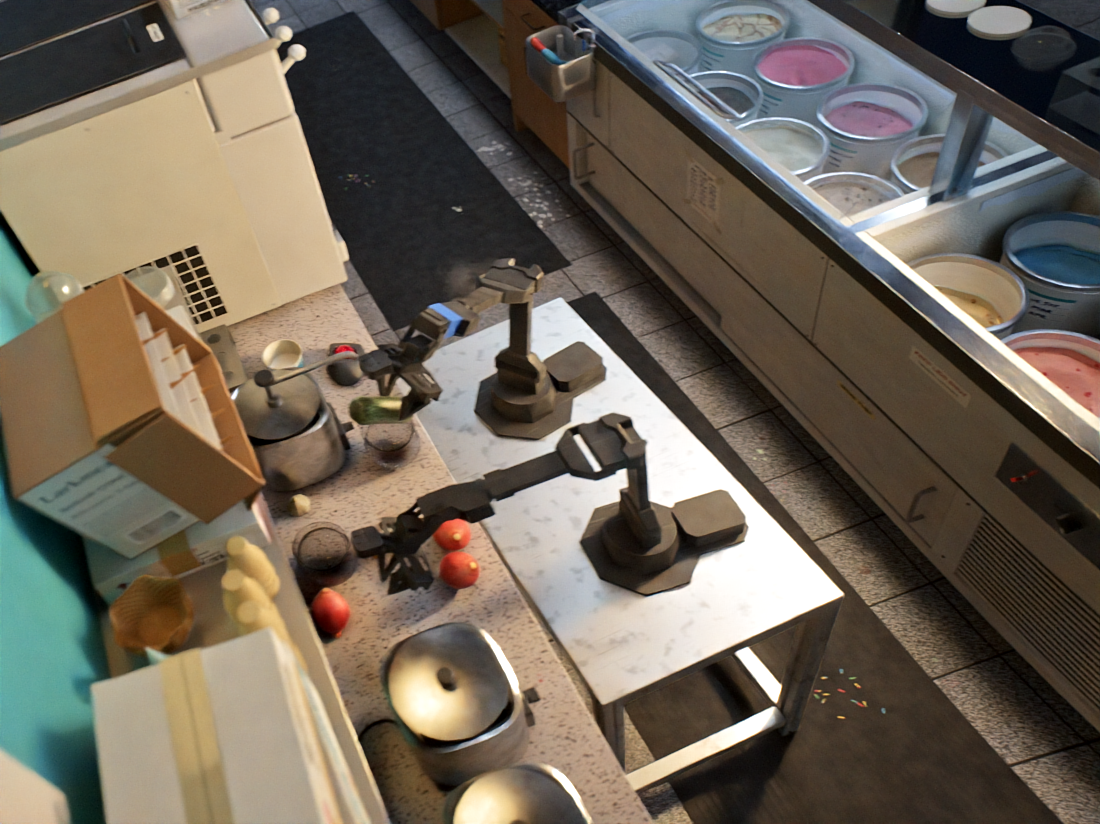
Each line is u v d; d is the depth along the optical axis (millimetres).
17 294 2064
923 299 2188
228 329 2585
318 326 2516
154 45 2089
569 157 3664
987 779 2306
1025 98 2032
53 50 2176
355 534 1790
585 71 3112
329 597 1943
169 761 1117
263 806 1061
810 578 1925
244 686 1152
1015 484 2116
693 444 2169
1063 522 2001
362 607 1989
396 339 3576
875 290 2278
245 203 2285
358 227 4016
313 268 2490
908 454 2456
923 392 2286
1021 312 2260
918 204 2362
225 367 2379
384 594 1996
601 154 3472
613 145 3269
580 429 1767
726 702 2534
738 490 2076
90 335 1495
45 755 1150
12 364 1560
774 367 2907
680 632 1916
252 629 1329
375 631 1950
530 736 1759
